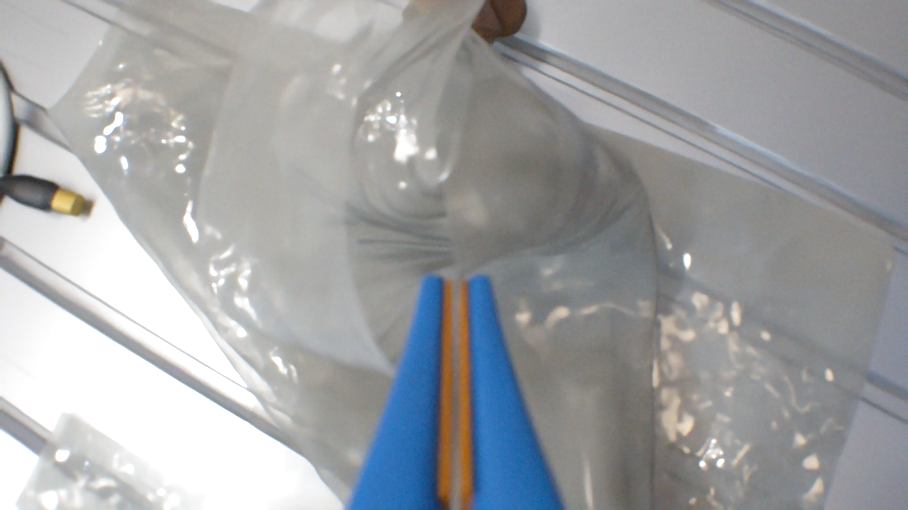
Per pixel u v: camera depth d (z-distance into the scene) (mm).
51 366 257
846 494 227
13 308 262
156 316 256
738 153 258
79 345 257
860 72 258
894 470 226
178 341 254
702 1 254
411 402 84
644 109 263
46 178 268
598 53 255
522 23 244
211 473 247
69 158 268
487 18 226
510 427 81
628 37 255
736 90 249
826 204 252
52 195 255
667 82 251
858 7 249
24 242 265
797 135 245
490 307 100
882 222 244
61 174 268
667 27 254
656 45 253
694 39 253
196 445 248
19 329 261
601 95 265
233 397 262
